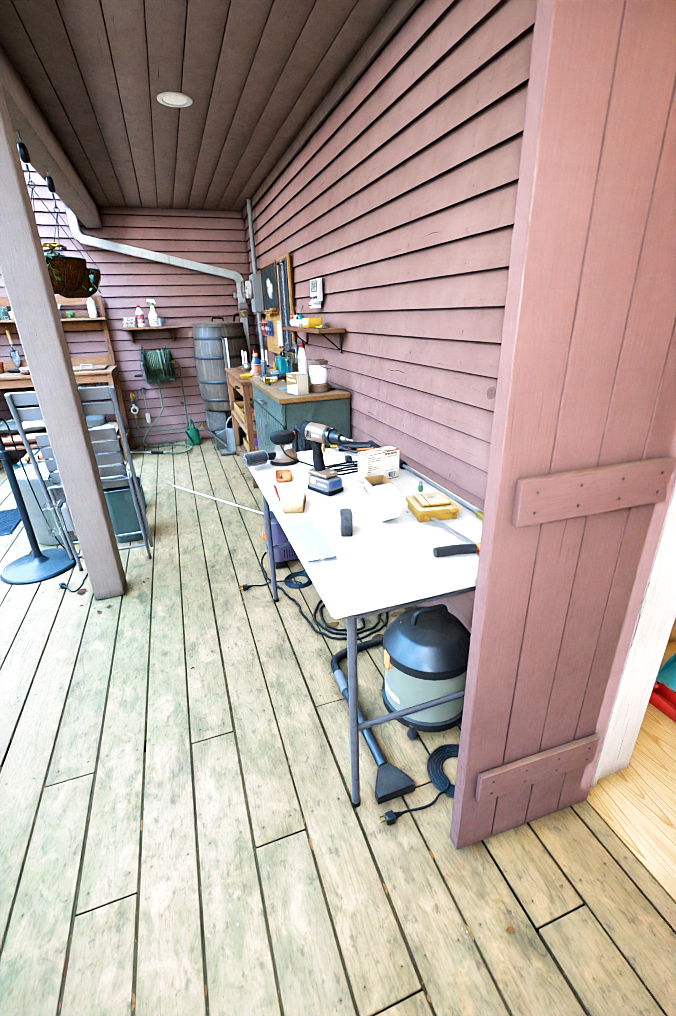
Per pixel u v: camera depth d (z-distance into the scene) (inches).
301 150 110.31
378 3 62.62
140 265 180.97
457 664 56.02
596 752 47.35
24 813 52.91
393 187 71.97
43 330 73.33
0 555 111.80
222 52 73.14
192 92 85.87
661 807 51.52
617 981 38.40
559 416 30.93
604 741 50.94
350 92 81.26
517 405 29.50
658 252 28.45
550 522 34.22
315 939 41.55
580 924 42.01
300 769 57.05
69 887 45.87
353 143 83.49
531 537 34.21
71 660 76.51
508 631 37.34
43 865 47.79
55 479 91.03
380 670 72.42
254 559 106.41
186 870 47.01
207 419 193.72
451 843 48.68
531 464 31.64
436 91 58.14
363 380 96.23
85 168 127.06
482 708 40.06
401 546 48.47
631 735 53.46
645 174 26.29
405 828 50.20
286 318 139.07
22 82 79.11
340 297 101.17
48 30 66.29
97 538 88.09
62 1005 38.02
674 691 66.75
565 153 24.49
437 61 57.07
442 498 55.05
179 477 162.43
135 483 95.93
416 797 53.38
